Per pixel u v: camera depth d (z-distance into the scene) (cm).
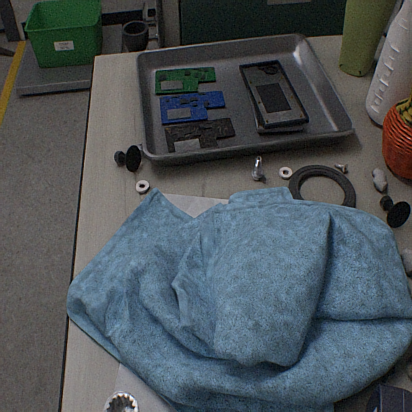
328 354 41.4
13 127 218.4
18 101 231.8
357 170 60.5
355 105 69.3
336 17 89.1
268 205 52.9
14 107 228.7
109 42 250.7
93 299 45.8
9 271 165.0
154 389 42.9
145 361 42.2
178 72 76.2
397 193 57.6
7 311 154.5
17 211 183.5
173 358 42.9
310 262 43.5
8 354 144.5
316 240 44.7
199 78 74.8
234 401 41.1
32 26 231.9
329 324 44.3
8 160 203.4
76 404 42.9
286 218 49.8
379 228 47.0
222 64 77.8
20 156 204.7
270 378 39.2
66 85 229.2
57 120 219.8
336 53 78.8
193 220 54.0
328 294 44.3
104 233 55.9
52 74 233.4
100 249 54.4
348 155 62.4
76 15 245.3
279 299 41.5
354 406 41.4
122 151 65.2
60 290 158.9
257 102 68.4
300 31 90.6
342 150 63.1
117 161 62.6
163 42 90.2
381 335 42.5
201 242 50.7
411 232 53.5
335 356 41.1
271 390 38.8
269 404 40.7
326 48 79.9
